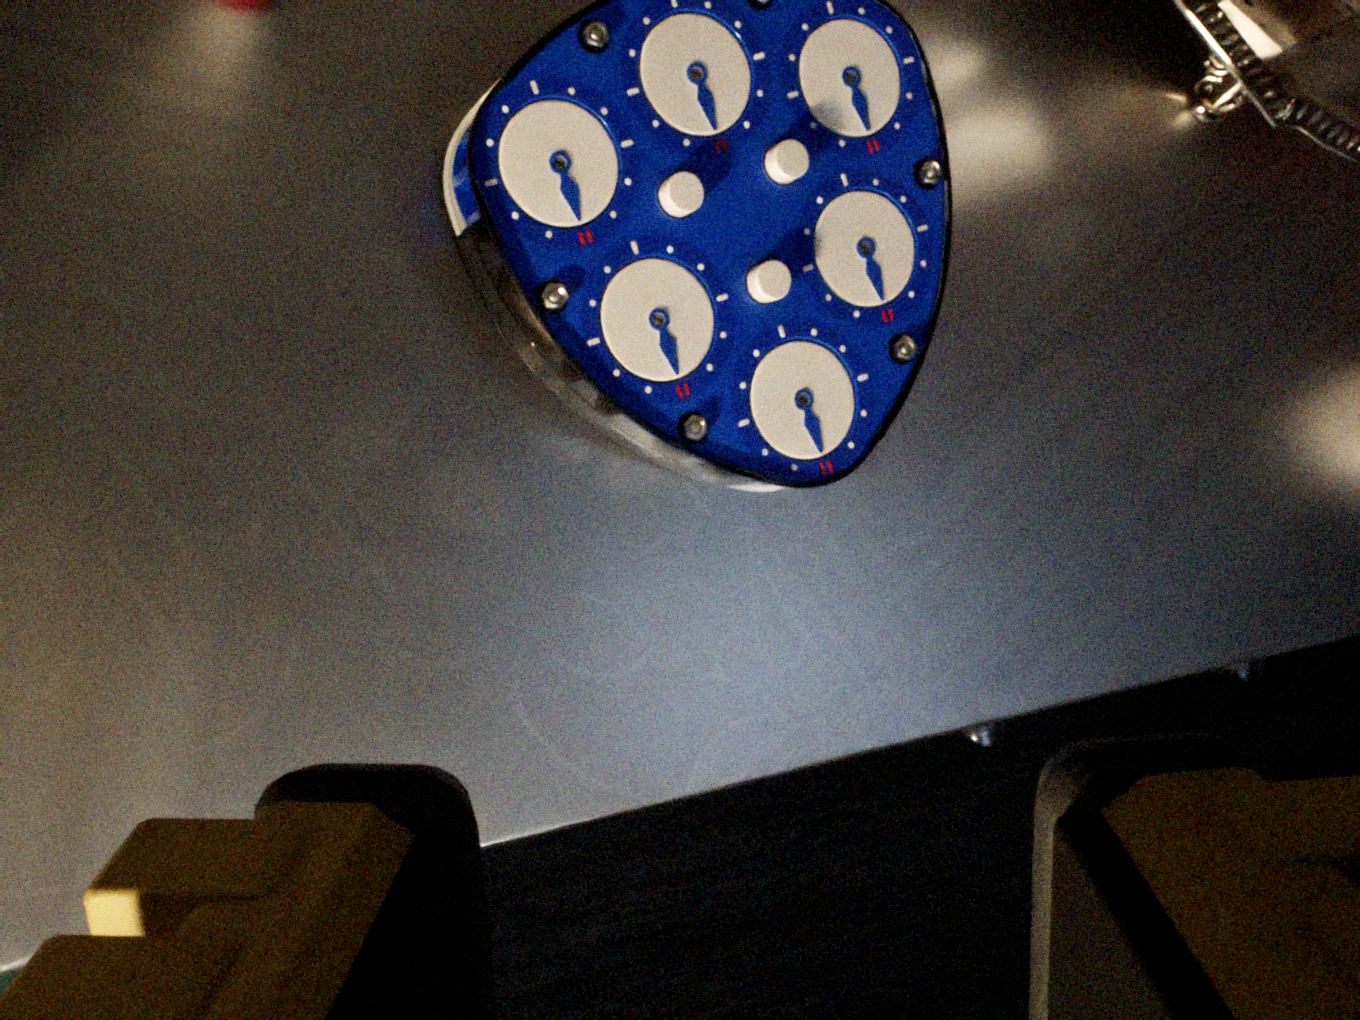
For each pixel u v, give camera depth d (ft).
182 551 0.902
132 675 0.889
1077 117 1.166
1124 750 0.302
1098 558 1.160
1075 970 0.291
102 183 0.893
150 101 0.905
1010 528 1.130
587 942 4.080
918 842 4.487
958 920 4.530
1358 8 1.081
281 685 0.921
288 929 0.266
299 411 0.931
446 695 0.960
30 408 0.873
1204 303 1.208
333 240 0.943
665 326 0.949
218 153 0.919
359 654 0.940
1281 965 0.245
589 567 1.000
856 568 1.078
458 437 0.969
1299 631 1.233
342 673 0.935
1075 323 1.159
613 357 0.938
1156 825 0.284
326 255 0.941
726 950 4.236
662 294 0.950
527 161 0.919
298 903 0.273
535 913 4.027
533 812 0.979
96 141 0.892
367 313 0.949
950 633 1.106
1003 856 4.599
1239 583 1.211
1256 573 1.218
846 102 1.007
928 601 1.100
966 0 1.131
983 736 1.373
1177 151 1.202
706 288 0.963
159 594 0.896
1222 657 1.202
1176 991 0.248
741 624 1.042
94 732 0.880
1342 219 1.265
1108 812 0.294
